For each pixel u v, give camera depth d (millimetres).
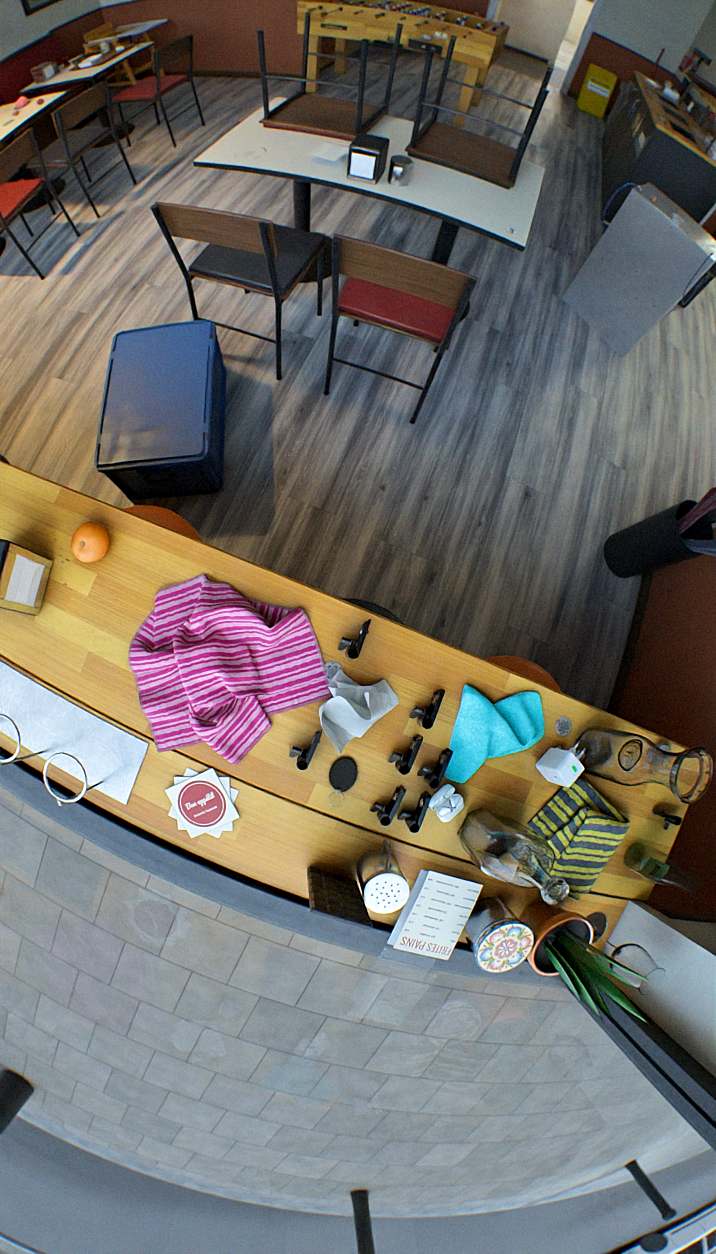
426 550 1753
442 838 727
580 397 1863
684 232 1099
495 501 1784
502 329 1899
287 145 1176
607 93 2068
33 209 1997
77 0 1079
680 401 1891
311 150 1172
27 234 1977
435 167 1172
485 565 1751
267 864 718
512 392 1852
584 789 714
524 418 1837
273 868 717
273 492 1770
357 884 695
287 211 1983
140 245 1943
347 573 1737
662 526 1372
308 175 1147
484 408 1837
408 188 1146
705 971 434
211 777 729
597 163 2211
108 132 1586
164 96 2233
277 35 1778
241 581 775
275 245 1120
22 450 1783
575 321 1927
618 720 756
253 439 1797
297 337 1864
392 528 1761
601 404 1863
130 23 1579
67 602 765
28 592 703
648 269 1394
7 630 757
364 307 1370
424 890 678
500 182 1138
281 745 744
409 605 1726
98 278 1912
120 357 1499
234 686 723
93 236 1960
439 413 1828
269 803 732
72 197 2022
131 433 1460
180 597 766
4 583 634
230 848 720
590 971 516
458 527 1767
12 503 787
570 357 1892
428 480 1789
